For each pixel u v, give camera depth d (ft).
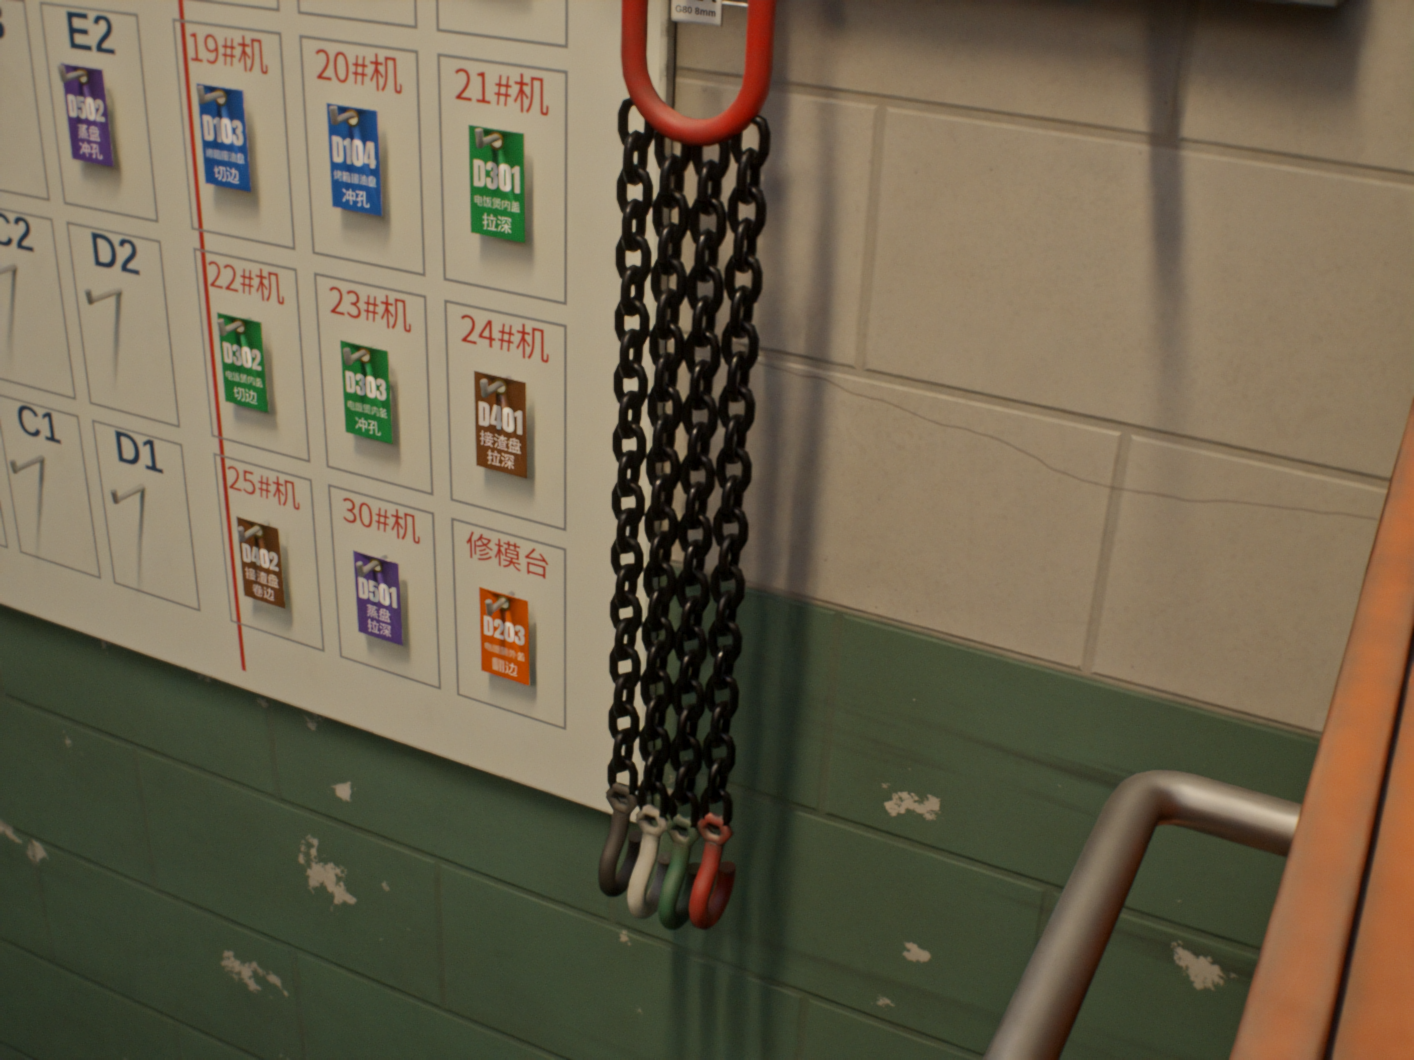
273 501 4.953
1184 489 3.711
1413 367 3.382
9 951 6.779
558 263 4.164
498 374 4.385
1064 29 3.435
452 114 4.132
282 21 4.255
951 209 3.702
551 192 4.091
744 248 3.534
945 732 4.256
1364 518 3.550
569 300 4.192
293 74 4.305
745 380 3.721
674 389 3.784
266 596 5.060
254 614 5.187
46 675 5.905
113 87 4.604
